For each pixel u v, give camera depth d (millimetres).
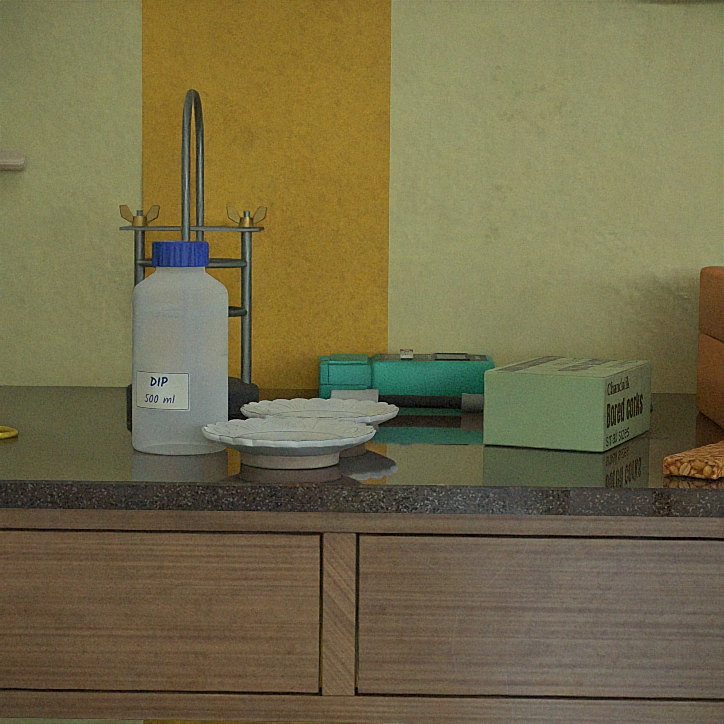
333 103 1868
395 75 1867
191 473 1342
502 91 1866
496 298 1886
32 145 1880
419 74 1866
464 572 1335
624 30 1858
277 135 1873
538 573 1334
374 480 1318
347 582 1337
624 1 1855
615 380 1486
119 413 1683
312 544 1335
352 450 1465
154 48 1867
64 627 1344
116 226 1887
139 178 1881
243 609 1341
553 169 1872
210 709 1348
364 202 1877
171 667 1346
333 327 1890
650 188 1872
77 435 1535
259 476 1331
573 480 1327
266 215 1880
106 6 1866
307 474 1342
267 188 1878
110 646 1345
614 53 1860
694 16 1855
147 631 1344
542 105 1866
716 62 1859
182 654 1345
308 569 1337
